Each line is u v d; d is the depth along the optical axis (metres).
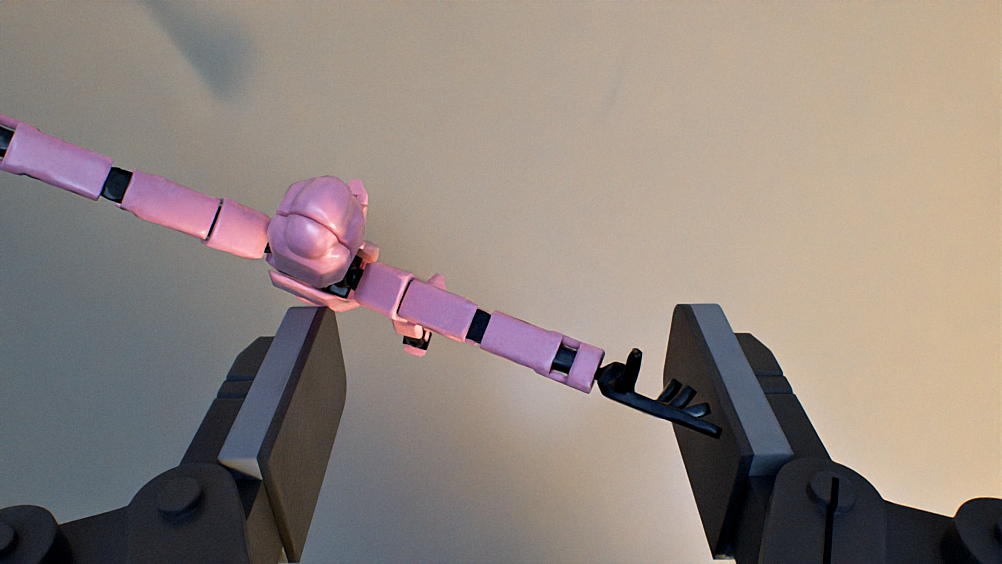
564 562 0.246
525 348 0.099
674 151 0.261
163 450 0.266
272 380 0.096
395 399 0.260
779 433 0.086
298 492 0.095
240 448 0.085
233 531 0.073
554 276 0.260
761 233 0.254
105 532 0.079
